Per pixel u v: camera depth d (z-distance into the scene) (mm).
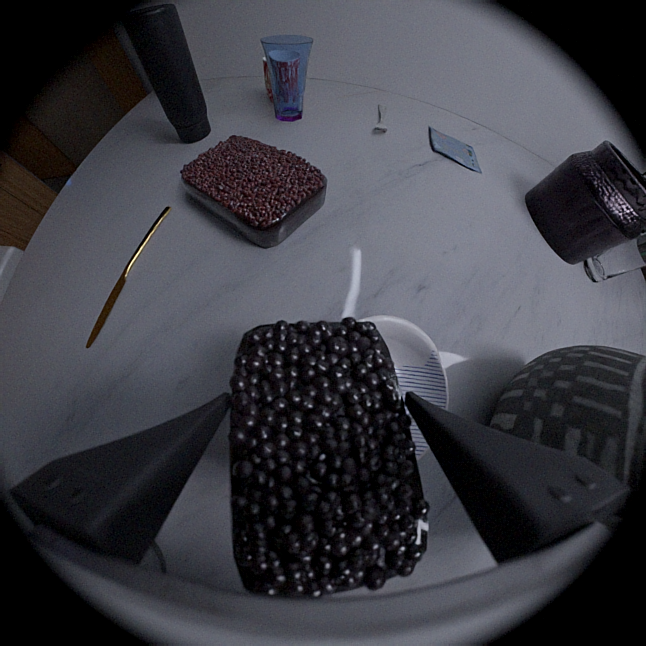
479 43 230
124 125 307
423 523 67
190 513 158
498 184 324
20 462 136
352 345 115
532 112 316
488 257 264
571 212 229
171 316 209
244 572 50
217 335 209
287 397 93
